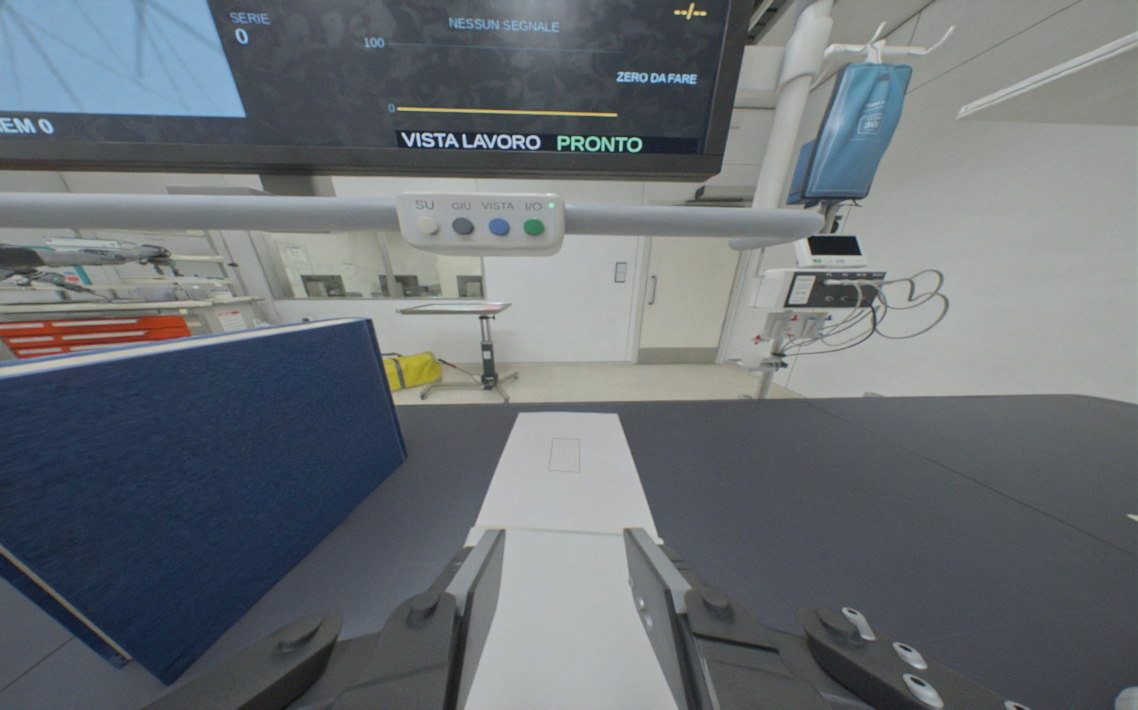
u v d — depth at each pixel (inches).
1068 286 31.29
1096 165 29.63
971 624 5.36
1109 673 4.68
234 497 5.25
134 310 52.35
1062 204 31.62
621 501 8.00
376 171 11.63
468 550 2.74
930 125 42.57
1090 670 4.72
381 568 6.40
